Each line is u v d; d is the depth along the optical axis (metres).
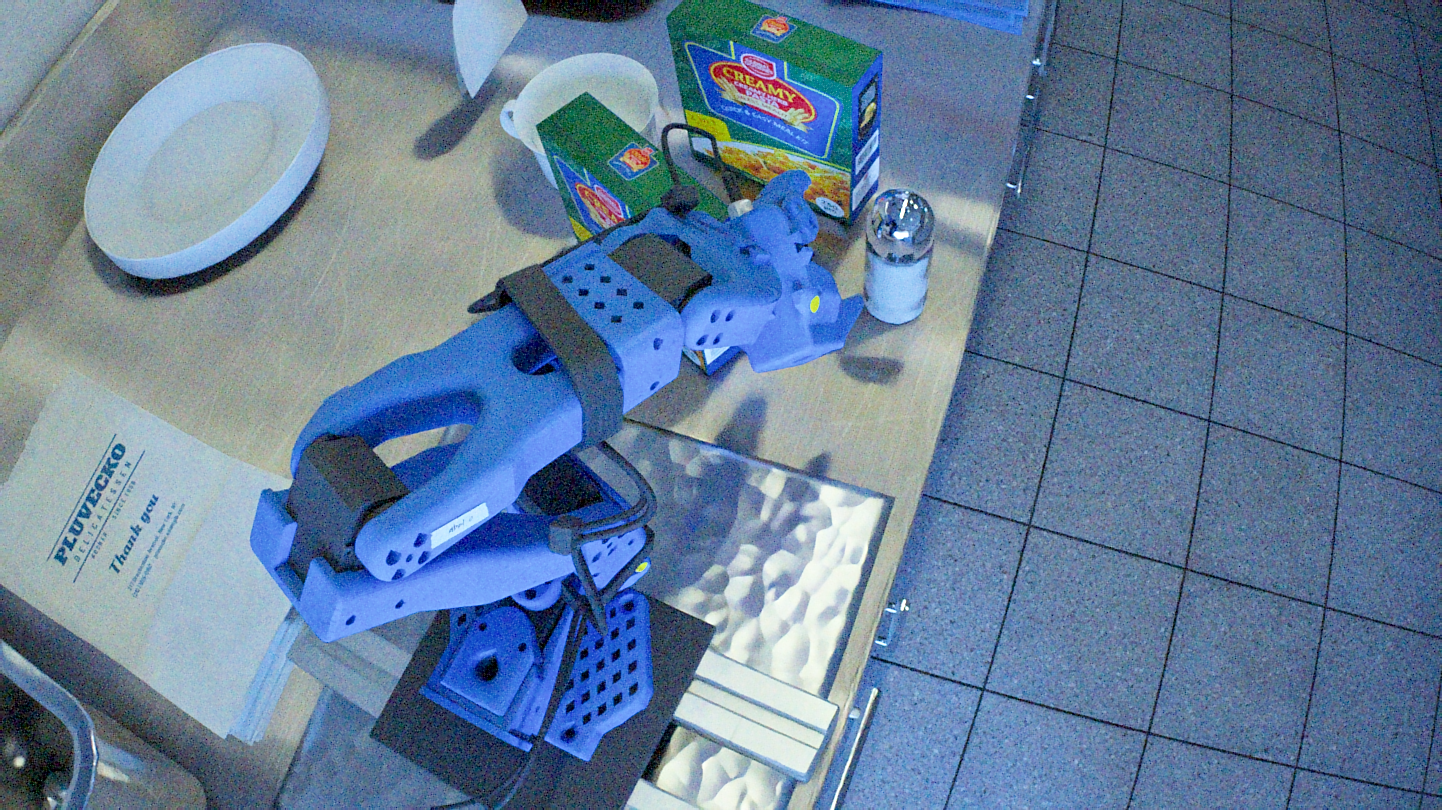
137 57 0.763
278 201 0.682
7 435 0.658
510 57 0.765
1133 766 1.261
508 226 0.681
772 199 0.441
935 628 1.404
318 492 0.286
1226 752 1.243
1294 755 1.218
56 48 0.689
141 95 0.784
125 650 0.515
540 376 0.321
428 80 0.765
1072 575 1.411
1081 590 1.398
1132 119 1.804
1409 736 1.187
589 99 0.551
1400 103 1.763
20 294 0.711
